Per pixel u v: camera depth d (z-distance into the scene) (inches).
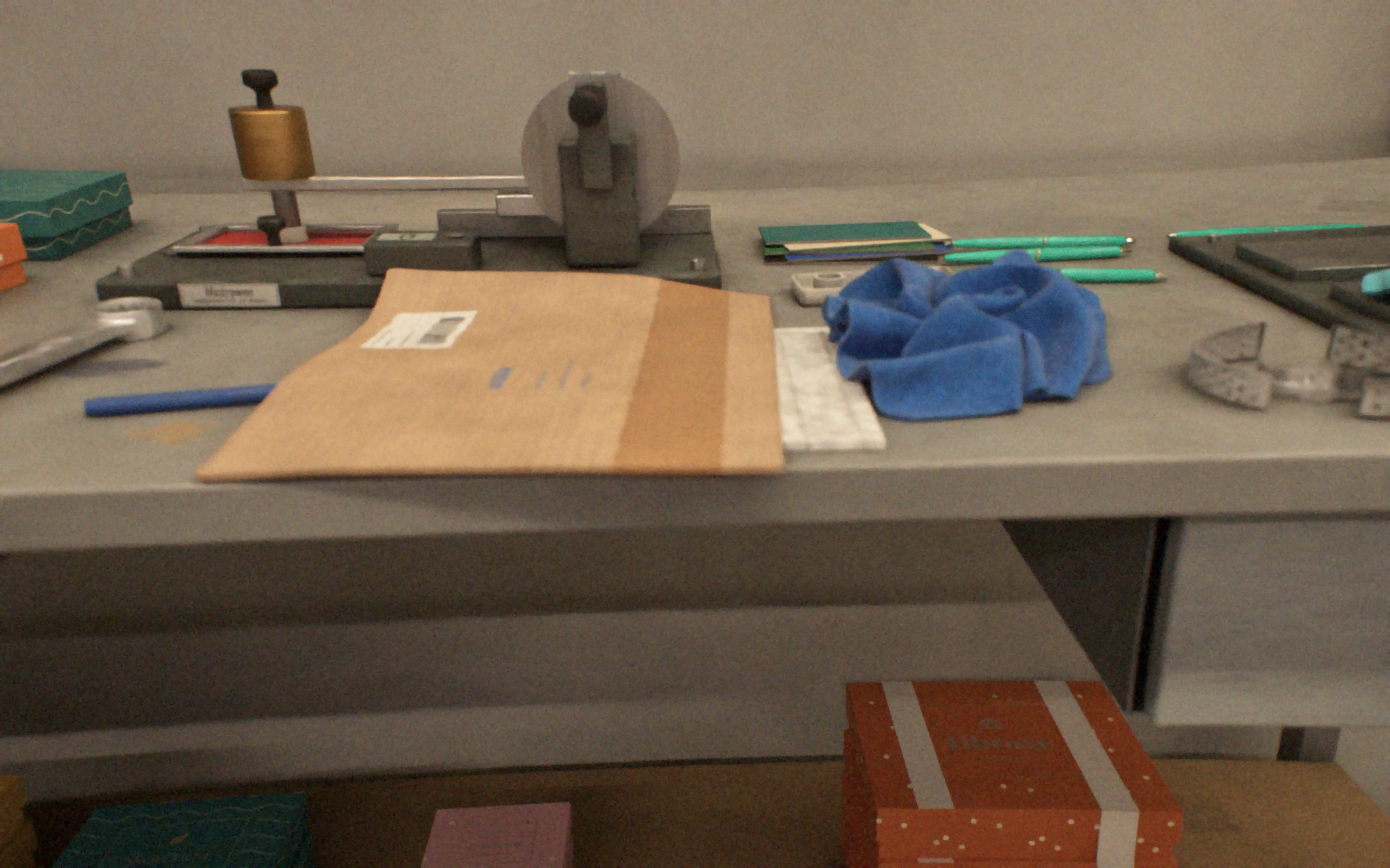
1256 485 19.48
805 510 19.48
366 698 55.80
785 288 30.45
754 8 43.86
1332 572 21.52
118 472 19.56
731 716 56.84
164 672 54.85
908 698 43.03
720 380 22.49
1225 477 19.41
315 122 45.16
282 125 30.55
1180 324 26.28
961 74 45.00
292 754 56.93
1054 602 27.63
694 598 54.12
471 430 20.19
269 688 55.40
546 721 56.66
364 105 44.94
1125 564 23.26
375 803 51.31
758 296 28.95
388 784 52.44
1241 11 44.53
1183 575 21.50
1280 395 21.83
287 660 54.82
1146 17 44.47
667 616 54.47
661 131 30.07
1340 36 45.03
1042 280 23.54
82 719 55.69
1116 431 20.33
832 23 44.14
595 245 29.36
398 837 49.28
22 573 52.58
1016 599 54.52
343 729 56.46
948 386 21.35
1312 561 21.42
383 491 19.13
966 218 38.49
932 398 21.32
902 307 24.22
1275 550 21.32
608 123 27.66
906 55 44.67
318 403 21.49
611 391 22.01
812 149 45.93
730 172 46.20
